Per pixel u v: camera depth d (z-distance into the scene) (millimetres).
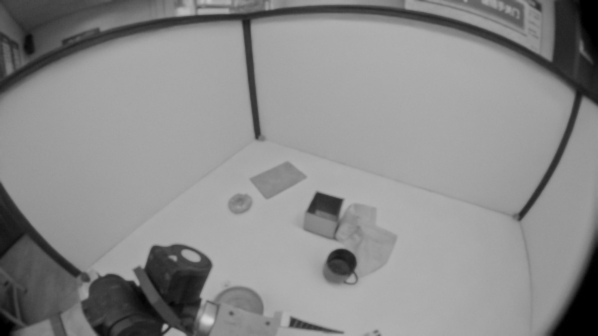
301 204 698
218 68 760
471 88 427
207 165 856
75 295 672
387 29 516
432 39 444
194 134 752
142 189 591
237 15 709
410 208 621
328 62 698
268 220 643
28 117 204
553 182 212
